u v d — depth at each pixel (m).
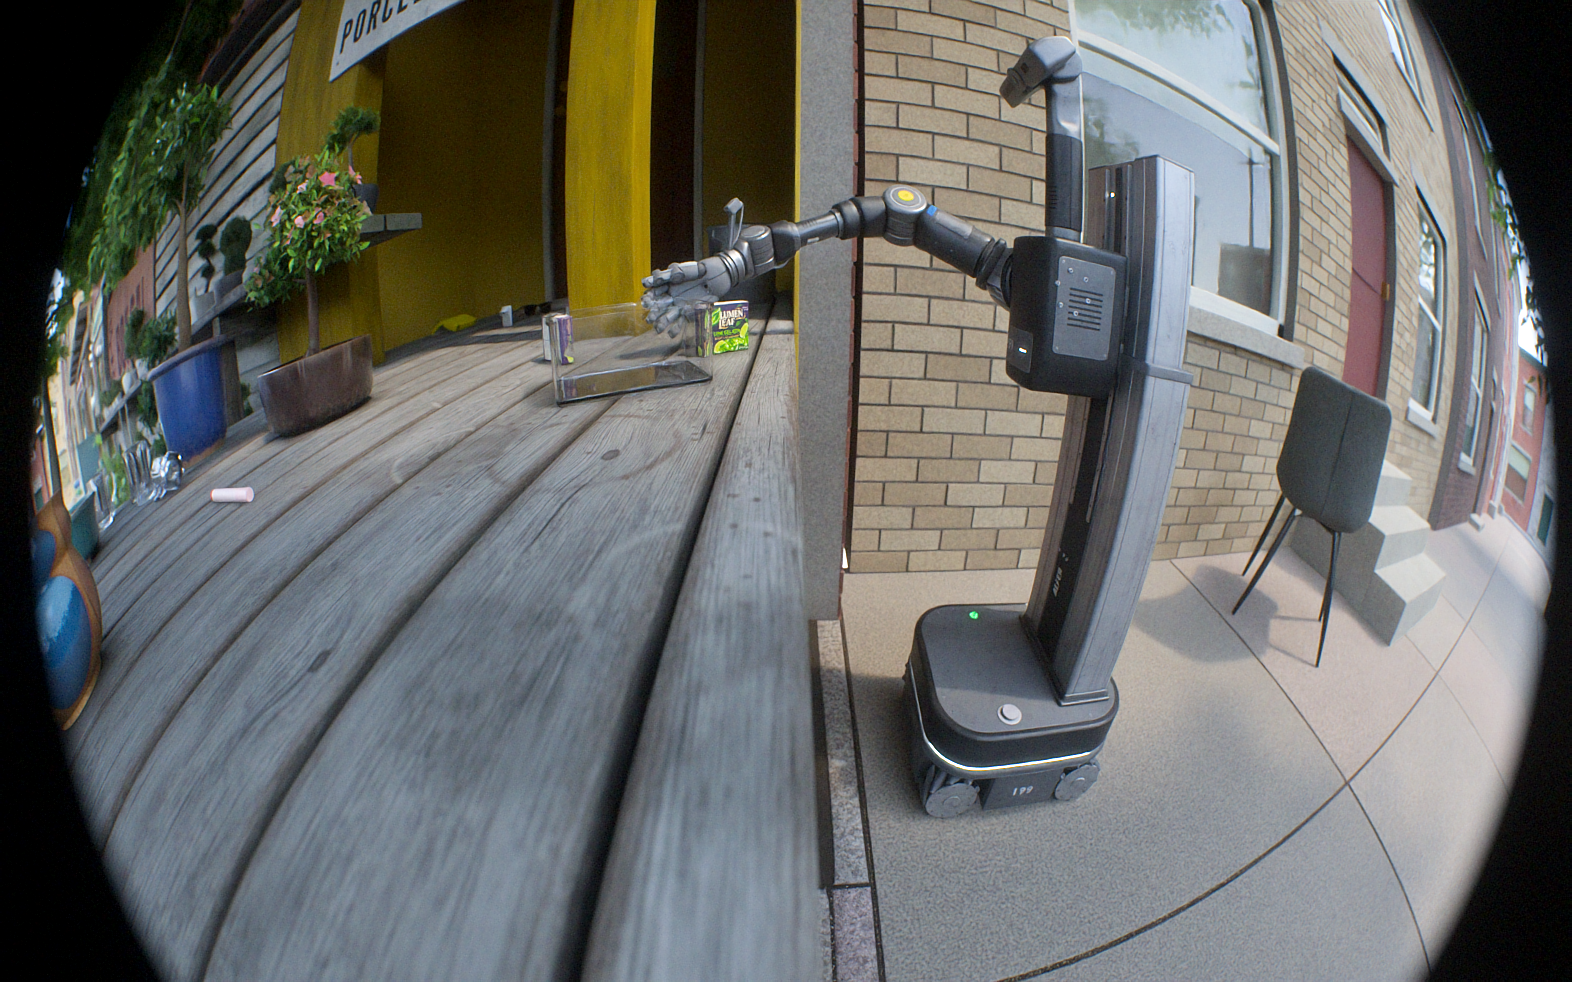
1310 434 0.978
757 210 2.241
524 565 0.248
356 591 0.210
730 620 0.217
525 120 1.981
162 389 0.325
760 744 0.159
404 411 0.568
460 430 0.469
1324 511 0.967
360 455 0.417
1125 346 0.661
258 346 0.980
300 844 0.080
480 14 1.629
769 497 0.326
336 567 0.227
